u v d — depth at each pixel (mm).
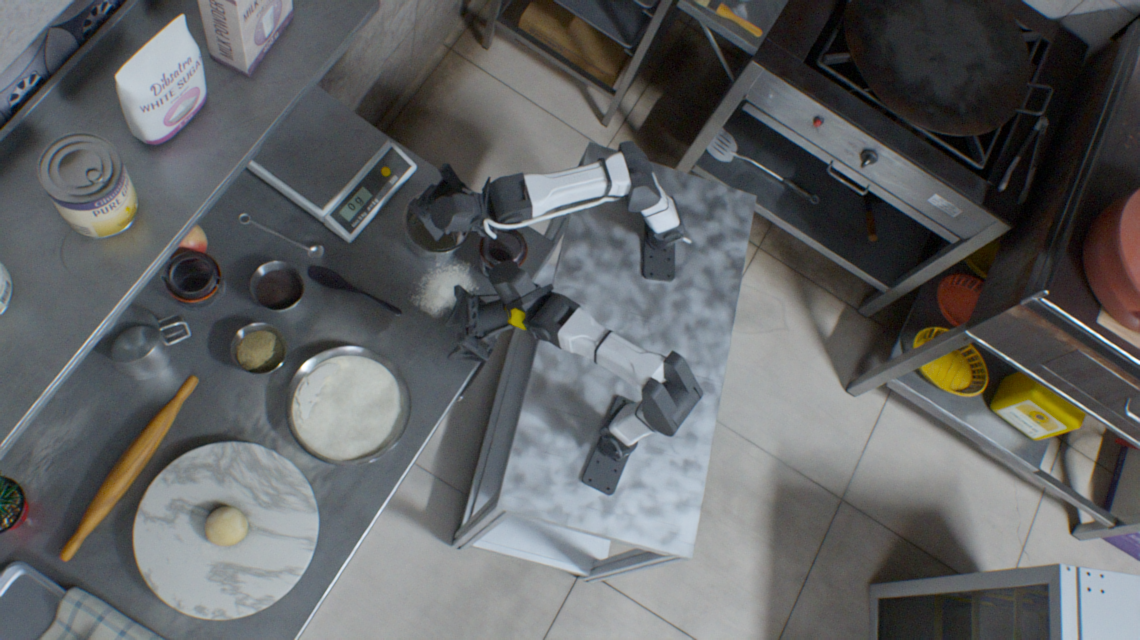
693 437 2022
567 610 2700
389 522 2662
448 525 2696
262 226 1920
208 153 1409
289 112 1478
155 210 1365
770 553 2886
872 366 3161
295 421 1812
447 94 3109
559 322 1637
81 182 1239
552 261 3015
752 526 2899
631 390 2022
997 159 2555
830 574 2909
